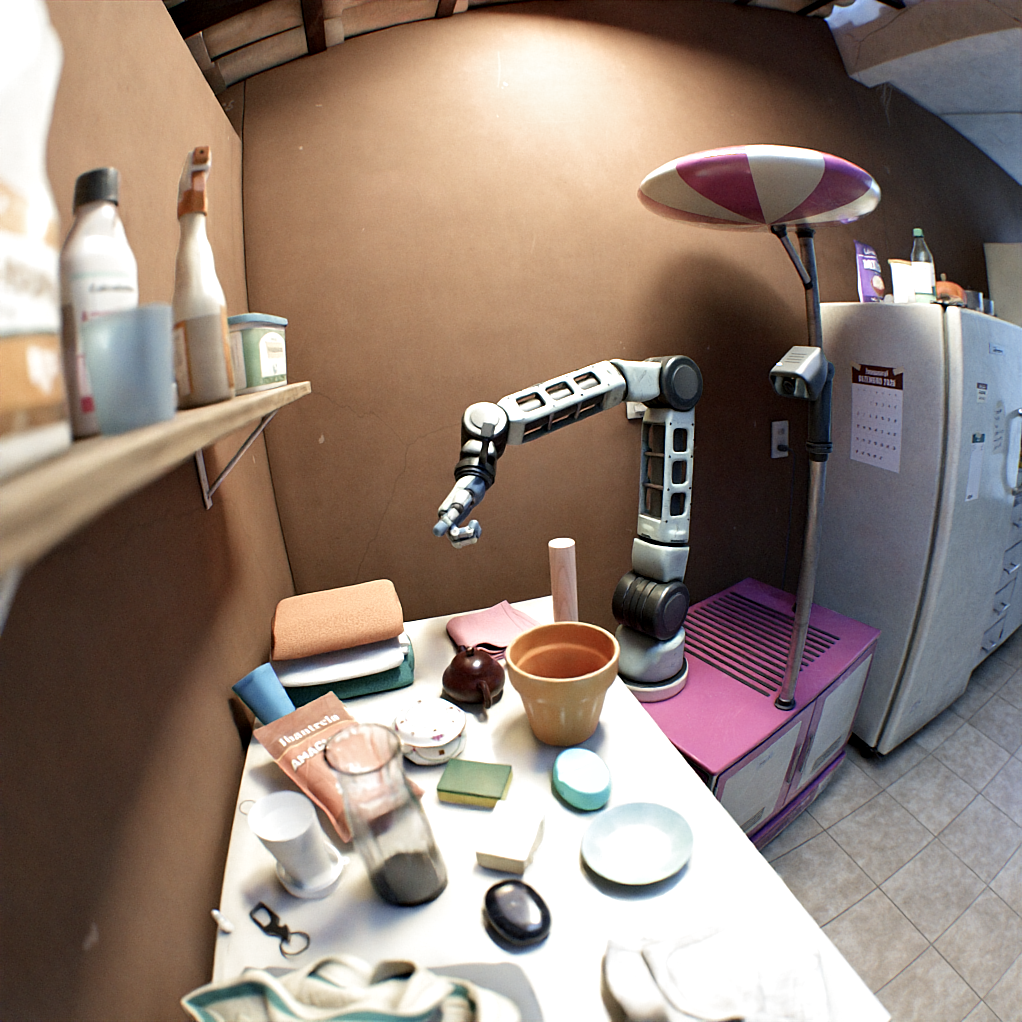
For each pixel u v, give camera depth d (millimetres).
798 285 1436
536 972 336
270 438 1228
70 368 293
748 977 268
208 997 231
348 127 1051
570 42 1080
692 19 1102
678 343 1397
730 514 1585
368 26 944
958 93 1074
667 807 497
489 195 1182
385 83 1031
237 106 957
